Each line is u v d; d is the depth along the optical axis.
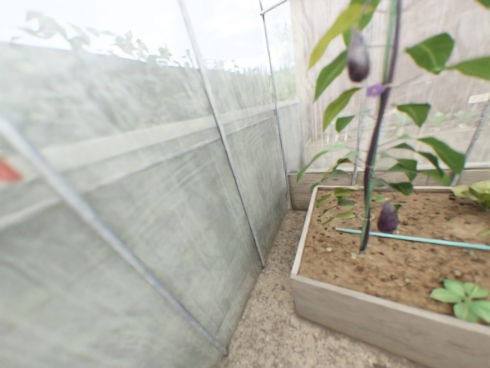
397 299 0.517
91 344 0.379
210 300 0.763
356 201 1.003
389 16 0.336
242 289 0.999
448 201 0.844
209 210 0.738
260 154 1.207
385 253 0.670
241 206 0.989
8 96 0.426
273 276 1.032
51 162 0.312
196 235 0.672
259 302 0.908
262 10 0.878
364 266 0.637
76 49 0.522
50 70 0.512
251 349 0.729
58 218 0.330
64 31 0.501
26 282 0.295
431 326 0.447
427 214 0.799
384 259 0.644
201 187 0.689
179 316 0.607
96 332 0.388
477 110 1.635
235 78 1.392
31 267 0.300
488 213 0.719
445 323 0.419
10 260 0.279
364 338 0.645
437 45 0.365
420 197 0.924
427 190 0.934
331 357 0.649
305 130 2.480
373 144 0.464
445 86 1.646
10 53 0.414
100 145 0.378
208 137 0.715
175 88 0.925
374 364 0.603
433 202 0.858
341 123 0.571
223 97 1.239
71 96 0.523
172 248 0.573
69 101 0.520
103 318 0.400
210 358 0.730
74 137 0.552
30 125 0.463
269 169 1.380
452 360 0.489
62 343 0.336
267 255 1.193
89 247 0.375
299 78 2.153
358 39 0.320
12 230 0.281
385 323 0.530
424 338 0.488
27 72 0.468
